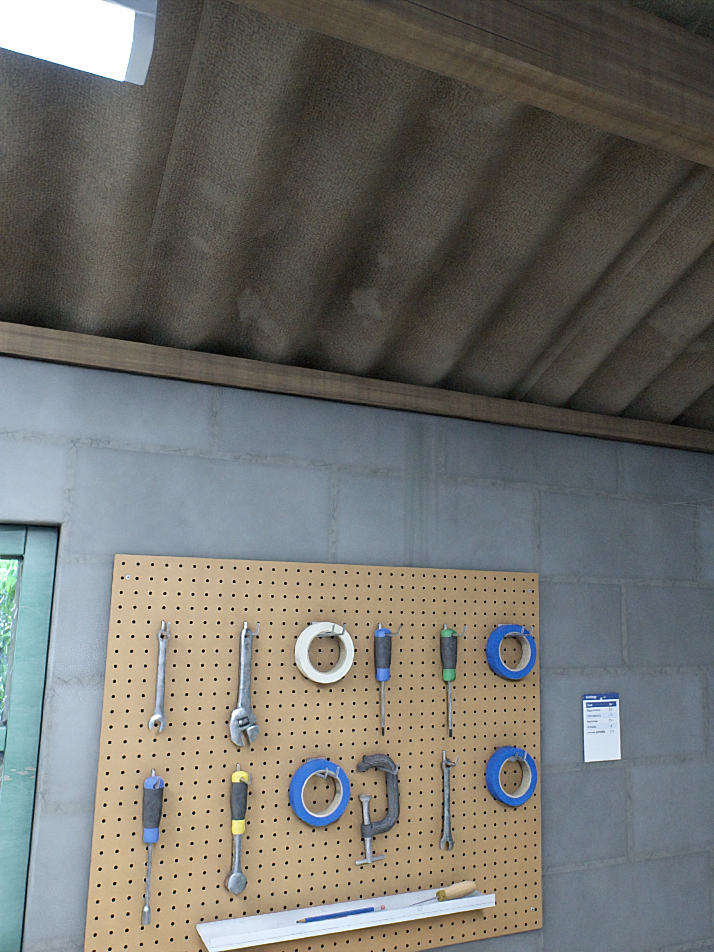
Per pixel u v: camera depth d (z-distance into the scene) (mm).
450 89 1194
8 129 1089
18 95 1057
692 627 1945
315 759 1458
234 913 1368
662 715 1865
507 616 1692
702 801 1880
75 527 1370
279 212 1329
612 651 1829
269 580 1479
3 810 1323
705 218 1454
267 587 1476
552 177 1316
